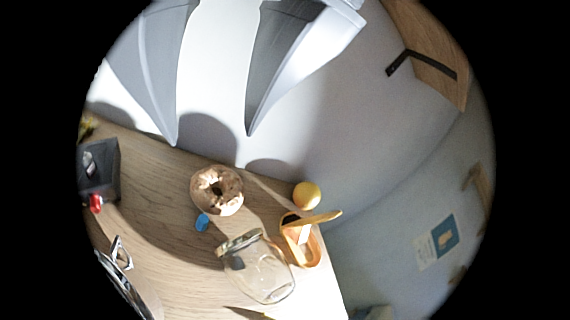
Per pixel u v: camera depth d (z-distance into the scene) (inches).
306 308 5.07
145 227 3.33
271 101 2.28
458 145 12.63
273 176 12.36
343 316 5.08
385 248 24.07
